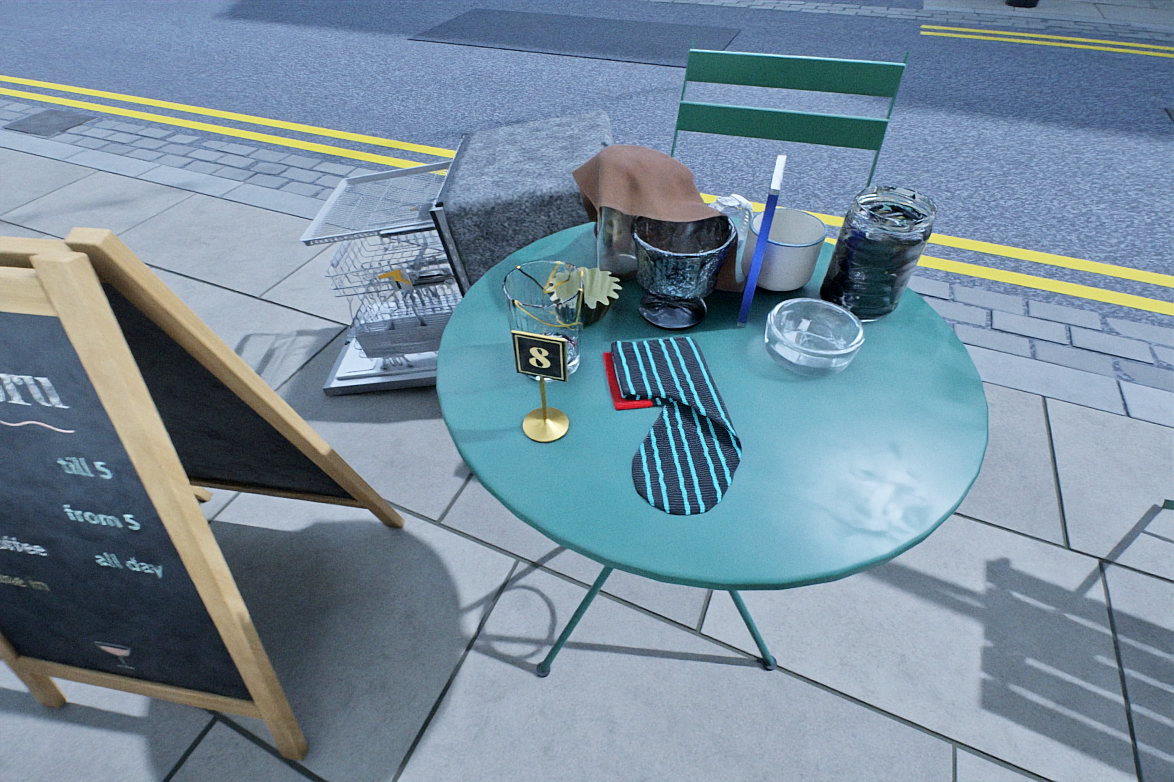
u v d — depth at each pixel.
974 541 1.241
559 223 1.189
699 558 0.460
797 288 0.697
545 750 0.992
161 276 2.094
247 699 0.915
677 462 0.523
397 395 1.616
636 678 1.069
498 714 1.034
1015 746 0.972
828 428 0.551
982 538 1.246
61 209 2.500
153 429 0.614
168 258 2.177
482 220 1.193
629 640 1.118
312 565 1.256
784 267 0.670
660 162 0.636
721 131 1.133
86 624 0.876
